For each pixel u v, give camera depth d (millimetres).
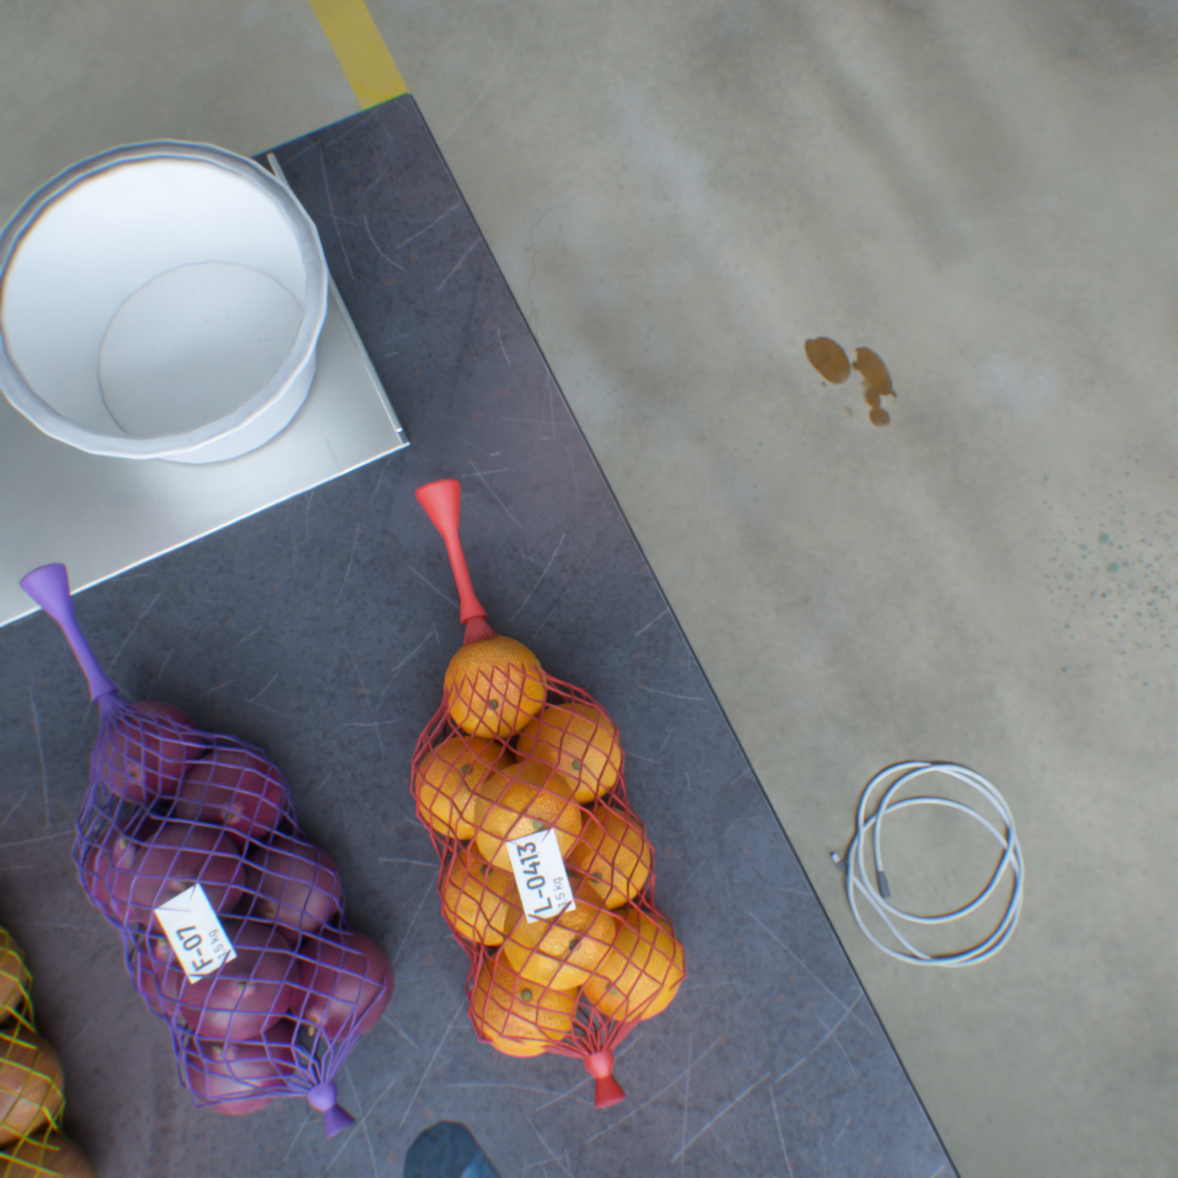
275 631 898
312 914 782
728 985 838
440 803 802
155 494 919
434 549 913
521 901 750
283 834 803
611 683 888
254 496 919
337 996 774
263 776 812
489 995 759
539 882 738
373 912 850
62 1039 830
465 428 936
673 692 887
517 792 752
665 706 884
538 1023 768
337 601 903
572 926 732
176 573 908
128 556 907
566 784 775
